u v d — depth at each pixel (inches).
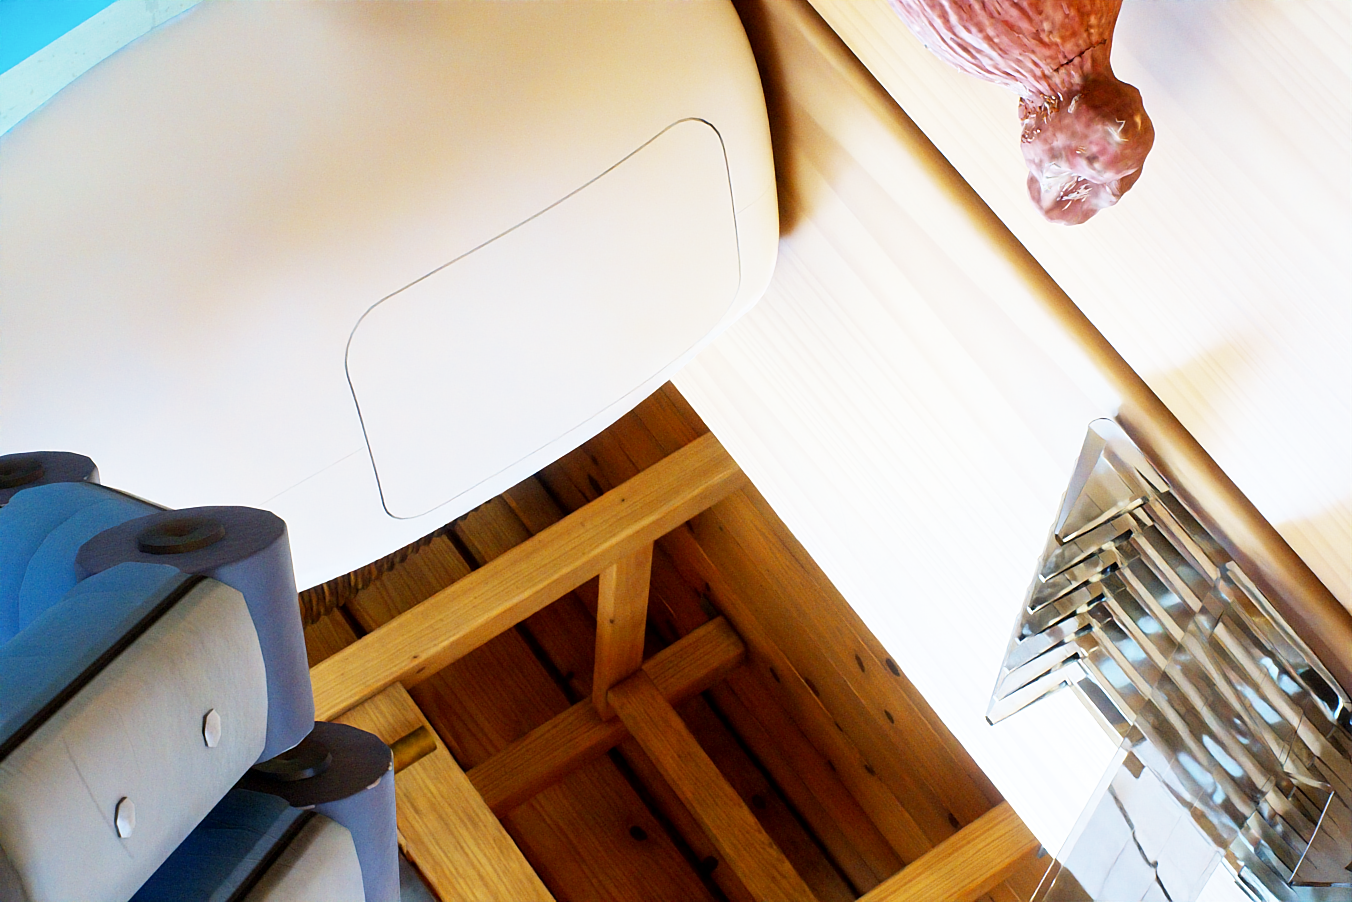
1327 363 9.84
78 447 11.24
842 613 99.68
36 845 5.68
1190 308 10.43
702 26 12.03
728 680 114.35
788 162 12.76
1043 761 13.73
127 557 6.82
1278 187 9.55
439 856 89.14
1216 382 10.54
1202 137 9.79
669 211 12.18
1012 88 9.46
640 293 12.33
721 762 116.10
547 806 115.45
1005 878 90.84
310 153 11.37
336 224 11.34
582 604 119.85
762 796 115.47
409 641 92.14
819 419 13.96
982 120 11.05
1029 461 12.21
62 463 7.67
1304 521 10.51
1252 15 9.18
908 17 9.43
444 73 11.57
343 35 11.68
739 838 102.96
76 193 11.41
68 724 5.95
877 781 105.33
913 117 11.53
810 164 12.58
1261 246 9.82
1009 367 11.92
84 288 11.22
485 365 11.98
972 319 11.99
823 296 13.18
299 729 6.94
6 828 5.65
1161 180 10.16
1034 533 12.53
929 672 14.40
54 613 6.46
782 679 108.65
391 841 7.26
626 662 104.65
